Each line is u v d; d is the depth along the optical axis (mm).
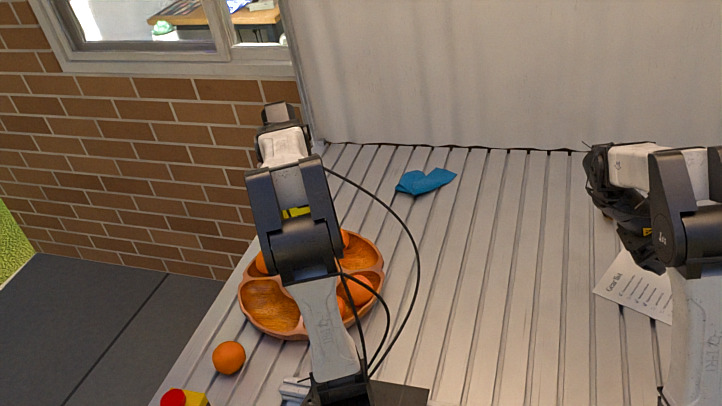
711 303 626
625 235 977
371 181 1492
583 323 1051
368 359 1055
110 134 2127
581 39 1303
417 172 1490
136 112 2015
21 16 1911
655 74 1309
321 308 726
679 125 1364
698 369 655
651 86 1328
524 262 1191
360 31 1443
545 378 974
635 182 761
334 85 1559
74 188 2402
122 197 2336
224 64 1782
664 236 631
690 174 655
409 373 1033
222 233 2274
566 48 1330
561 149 1582
